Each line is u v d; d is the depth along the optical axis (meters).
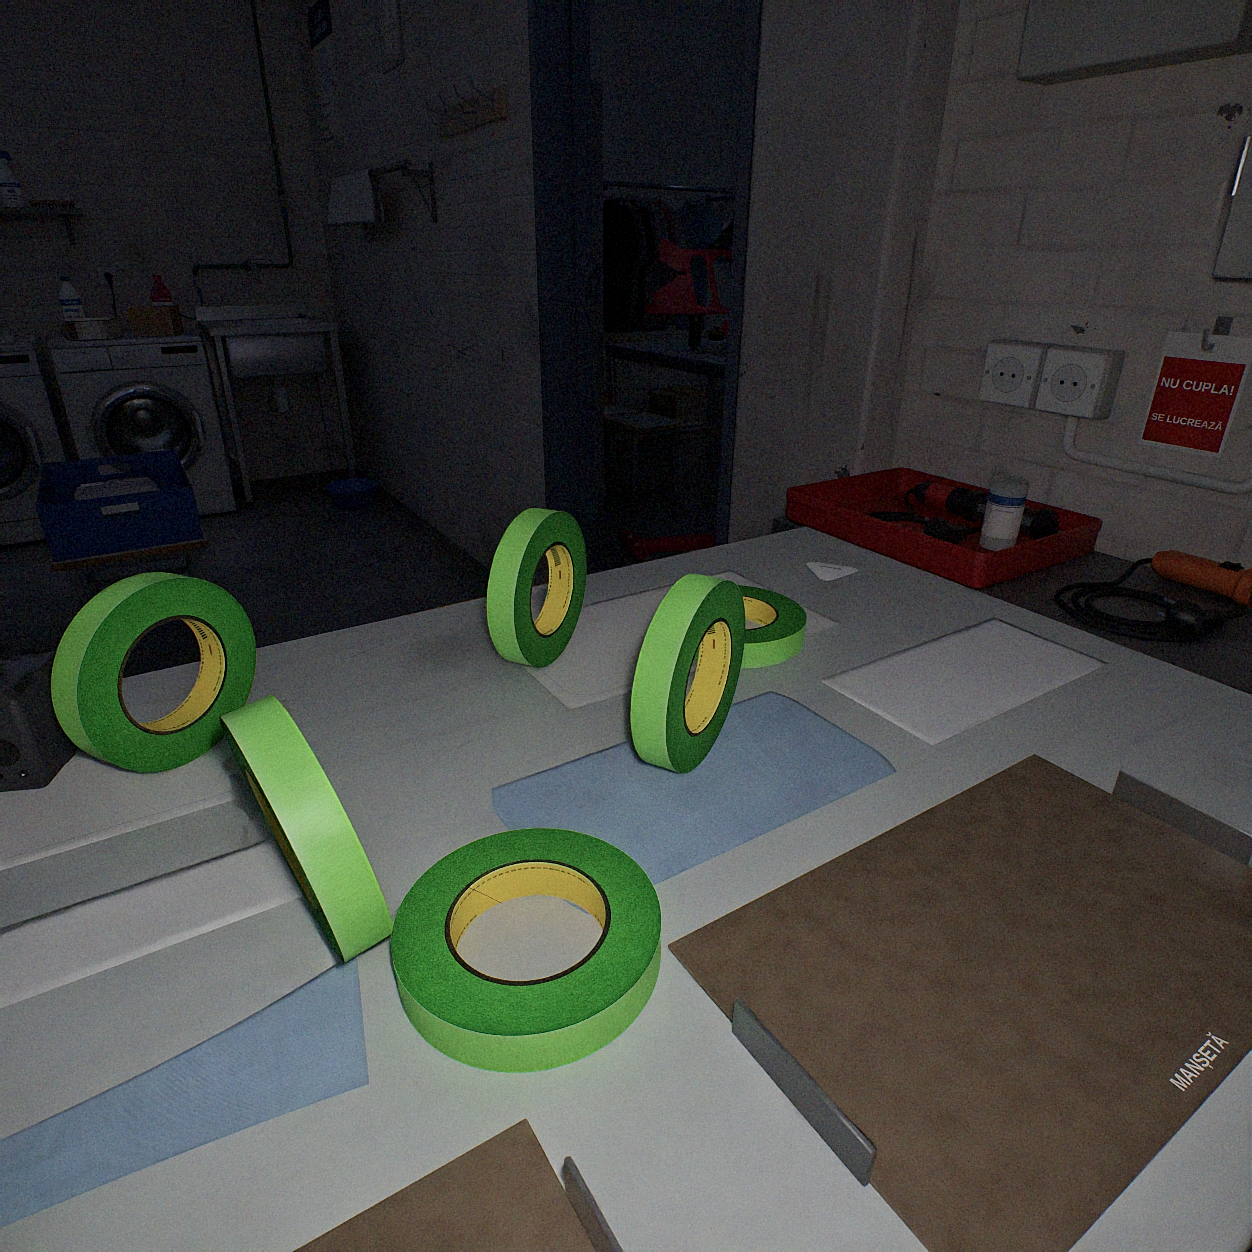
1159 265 0.981
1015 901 0.424
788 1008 0.363
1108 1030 0.352
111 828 0.477
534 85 2.112
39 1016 0.358
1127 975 0.380
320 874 0.322
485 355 2.798
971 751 0.560
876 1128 0.312
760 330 1.483
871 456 1.366
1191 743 0.570
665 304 3.023
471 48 2.377
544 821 0.487
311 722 0.589
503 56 2.227
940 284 1.244
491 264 2.593
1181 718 0.602
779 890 0.431
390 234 3.357
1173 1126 0.312
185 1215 0.284
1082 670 0.671
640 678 0.470
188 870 0.445
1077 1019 0.358
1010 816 0.490
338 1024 0.356
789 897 0.427
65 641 0.465
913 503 1.329
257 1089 0.328
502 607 0.599
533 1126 0.315
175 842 0.467
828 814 0.496
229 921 0.411
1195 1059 0.339
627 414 4.063
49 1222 0.280
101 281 3.773
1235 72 0.872
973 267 1.191
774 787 0.520
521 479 2.774
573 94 2.151
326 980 0.378
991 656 0.694
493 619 0.607
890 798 0.511
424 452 3.621
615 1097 0.327
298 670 0.663
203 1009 0.363
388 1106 0.322
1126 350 1.037
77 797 0.504
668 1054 0.345
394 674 0.658
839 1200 0.290
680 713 0.486
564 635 0.691
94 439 3.479
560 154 2.206
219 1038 0.349
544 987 0.348
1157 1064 0.337
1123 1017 0.358
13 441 3.657
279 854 0.458
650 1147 0.308
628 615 0.768
